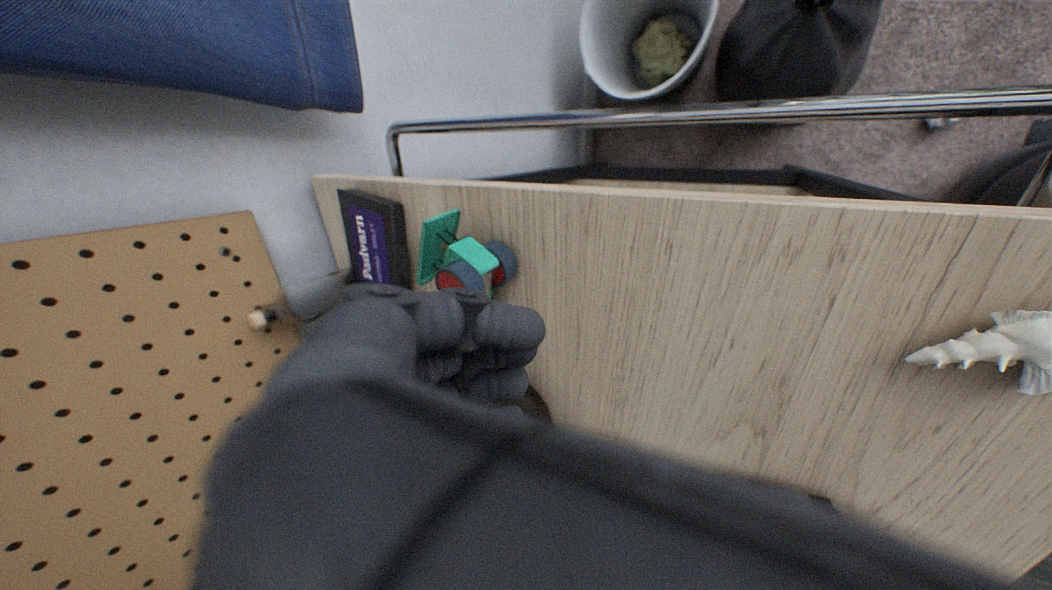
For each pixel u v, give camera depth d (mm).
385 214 274
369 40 368
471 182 254
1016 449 155
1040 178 168
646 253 200
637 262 205
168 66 208
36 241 199
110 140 227
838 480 201
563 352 263
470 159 553
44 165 206
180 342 265
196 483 292
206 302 274
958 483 172
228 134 279
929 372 159
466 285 205
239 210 296
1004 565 177
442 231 234
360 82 313
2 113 191
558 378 277
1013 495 163
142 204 245
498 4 539
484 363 80
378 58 381
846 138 751
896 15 650
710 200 173
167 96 245
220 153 277
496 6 536
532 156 731
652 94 644
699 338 206
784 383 193
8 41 161
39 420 212
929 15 632
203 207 275
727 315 192
